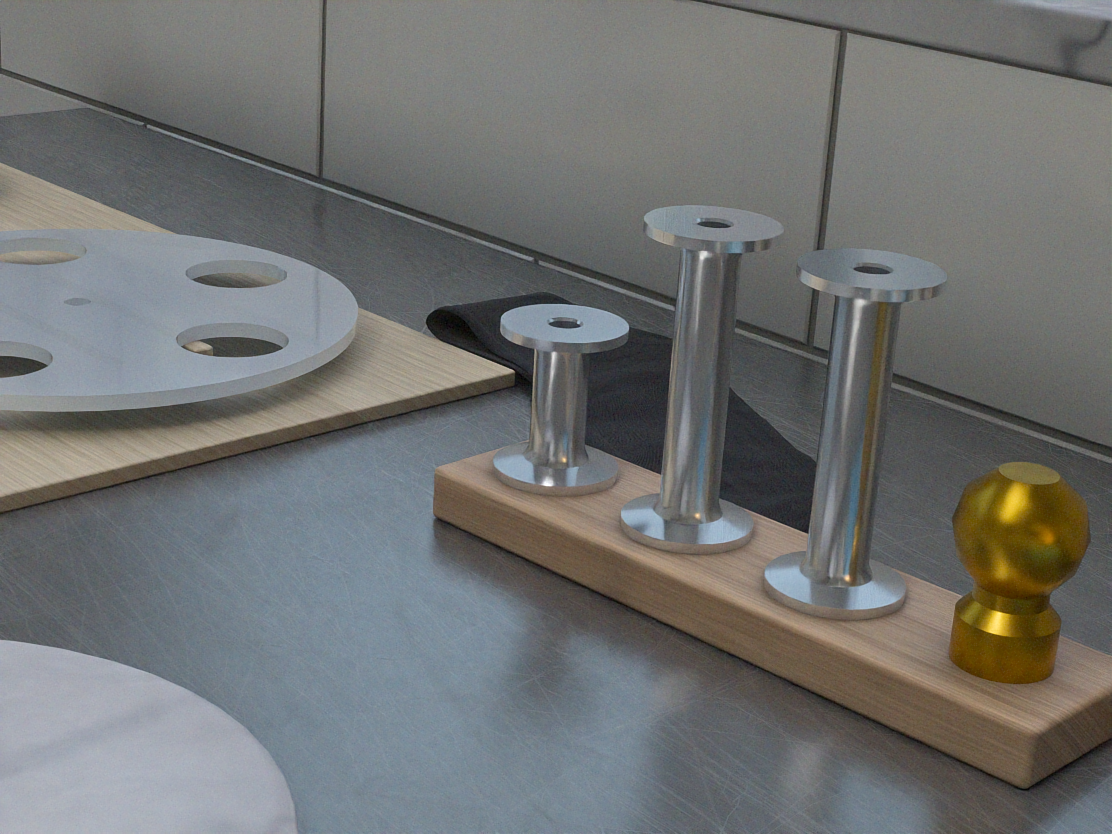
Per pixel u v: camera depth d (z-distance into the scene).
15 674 0.448
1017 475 0.467
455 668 0.498
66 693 0.441
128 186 0.928
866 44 0.711
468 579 0.548
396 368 0.691
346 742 0.461
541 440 0.572
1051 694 0.470
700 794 0.449
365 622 0.519
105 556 0.547
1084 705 0.468
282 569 0.547
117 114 1.078
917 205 0.709
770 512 0.599
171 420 0.631
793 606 0.504
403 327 0.735
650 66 0.789
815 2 0.724
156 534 0.563
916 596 0.517
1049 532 0.458
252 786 0.410
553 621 0.527
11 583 0.528
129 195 0.913
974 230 0.693
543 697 0.487
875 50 0.709
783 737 0.476
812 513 0.509
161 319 0.684
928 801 0.452
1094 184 0.656
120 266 0.740
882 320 0.485
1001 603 0.471
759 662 0.507
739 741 0.473
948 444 0.671
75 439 0.611
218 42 0.996
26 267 0.731
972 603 0.478
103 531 0.563
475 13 0.856
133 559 0.547
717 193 0.776
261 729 0.464
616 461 0.593
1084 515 0.464
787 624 0.498
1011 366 0.693
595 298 0.805
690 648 0.517
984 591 0.474
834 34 0.721
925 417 0.695
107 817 0.395
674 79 0.781
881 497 0.623
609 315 0.576
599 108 0.814
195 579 0.537
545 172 0.844
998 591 0.469
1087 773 0.468
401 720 0.472
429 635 0.515
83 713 0.433
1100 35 0.644
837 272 0.483
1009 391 0.696
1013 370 0.693
